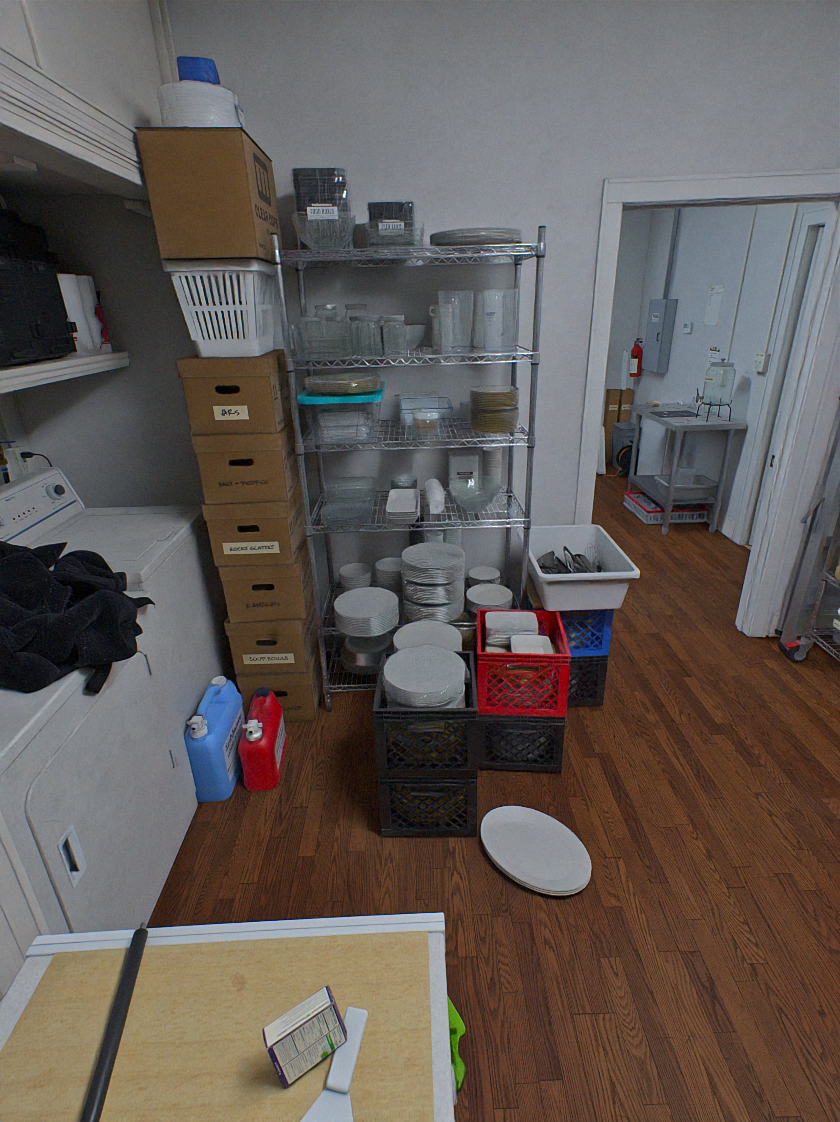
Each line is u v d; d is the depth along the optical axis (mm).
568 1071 1404
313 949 863
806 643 2835
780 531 2874
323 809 2125
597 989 1561
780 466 2798
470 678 2059
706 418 4281
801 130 2234
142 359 2486
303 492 2218
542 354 2522
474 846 1965
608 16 2084
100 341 2334
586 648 2545
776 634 3049
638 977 1586
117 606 1438
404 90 2146
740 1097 1358
